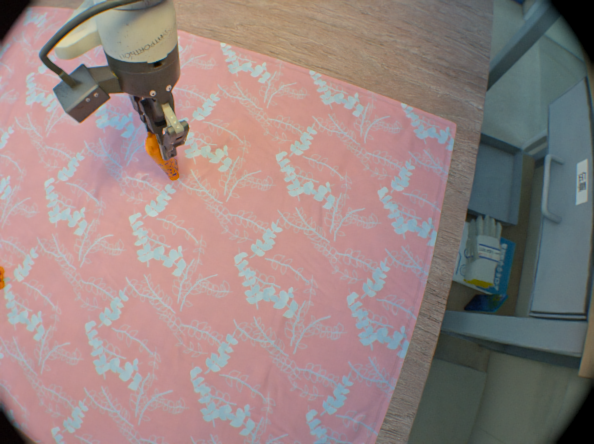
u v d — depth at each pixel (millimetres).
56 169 484
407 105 541
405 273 476
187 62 539
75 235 461
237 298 455
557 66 1480
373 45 568
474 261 947
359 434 422
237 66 541
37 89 516
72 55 245
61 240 459
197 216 479
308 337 448
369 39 571
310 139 517
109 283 450
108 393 416
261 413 422
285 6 580
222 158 502
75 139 497
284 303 457
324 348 446
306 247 477
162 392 421
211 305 451
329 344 448
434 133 532
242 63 543
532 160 1121
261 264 468
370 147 519
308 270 469
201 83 531
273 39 559
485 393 1073
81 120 277
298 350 444
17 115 503
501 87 1409
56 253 455
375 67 557
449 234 494
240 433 415
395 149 521
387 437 423
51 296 440
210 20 564
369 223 490
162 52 267
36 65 528
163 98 312
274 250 473
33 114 505
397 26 583
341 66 553
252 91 531
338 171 507
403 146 523
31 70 525
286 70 544
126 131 500
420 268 479
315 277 468
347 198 498
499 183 1085
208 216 480
